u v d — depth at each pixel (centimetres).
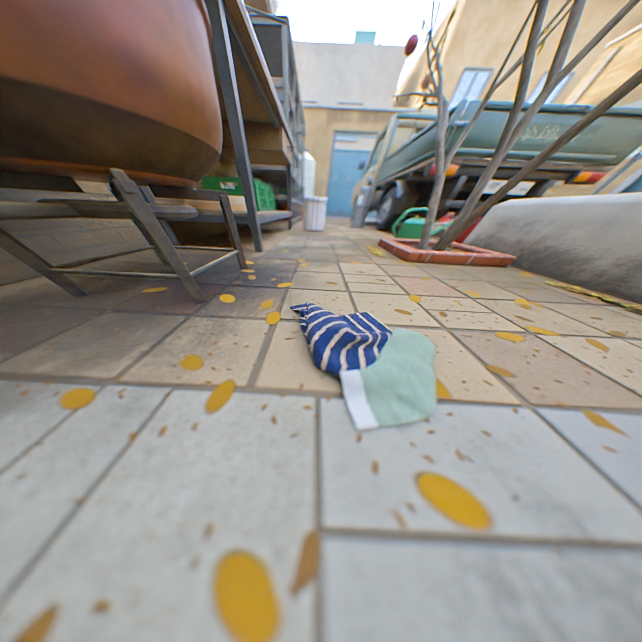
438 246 96.8
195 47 21.9
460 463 16.7
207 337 30.9
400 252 91.6
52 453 16.0
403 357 26.8
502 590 11.1
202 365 25.4
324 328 28.0
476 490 15.1
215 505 13.7
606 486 15.7
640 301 52.7
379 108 387.7
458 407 21.6
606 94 325.4
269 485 14.8
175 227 98.0
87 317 34.4
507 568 11.8
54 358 25.3
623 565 12.1
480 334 35.4
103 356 26.1
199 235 118.9
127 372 23.9
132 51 17.4
